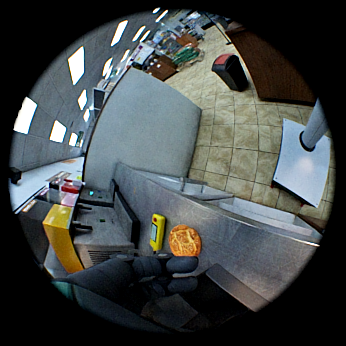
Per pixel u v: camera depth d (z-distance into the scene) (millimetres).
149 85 843
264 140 702
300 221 200
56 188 407
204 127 1325
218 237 149
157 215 263
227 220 146
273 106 550
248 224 116
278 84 279
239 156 925
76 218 307
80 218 326
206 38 1423
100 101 1746
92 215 408
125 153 883
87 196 540
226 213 163
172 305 96
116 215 524
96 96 1479
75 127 3236
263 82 391
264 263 63
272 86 354
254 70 331
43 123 703
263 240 85
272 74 236
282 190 512
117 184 690
